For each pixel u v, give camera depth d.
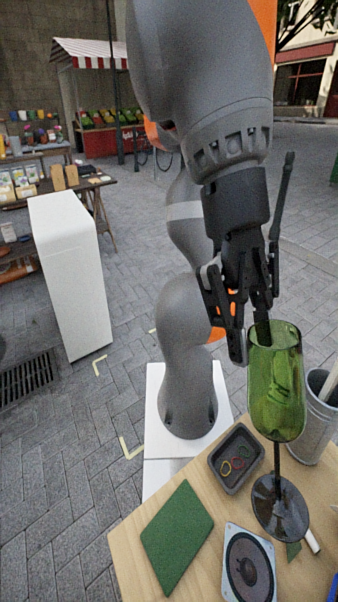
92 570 1.029
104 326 1.842
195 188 0.582
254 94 0.211
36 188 2.617
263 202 0.238
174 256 3.033
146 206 4.462
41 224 1.486
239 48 0.201
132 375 1.755
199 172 0.248
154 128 0.537
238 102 0.210
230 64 0.204
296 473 0.589
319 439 0.543
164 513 0.536
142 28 0.212
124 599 0.452
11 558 1.067
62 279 1.517
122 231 3.664
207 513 0.532
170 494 0.569
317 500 0.549
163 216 4.057
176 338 0.633
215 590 0.455
